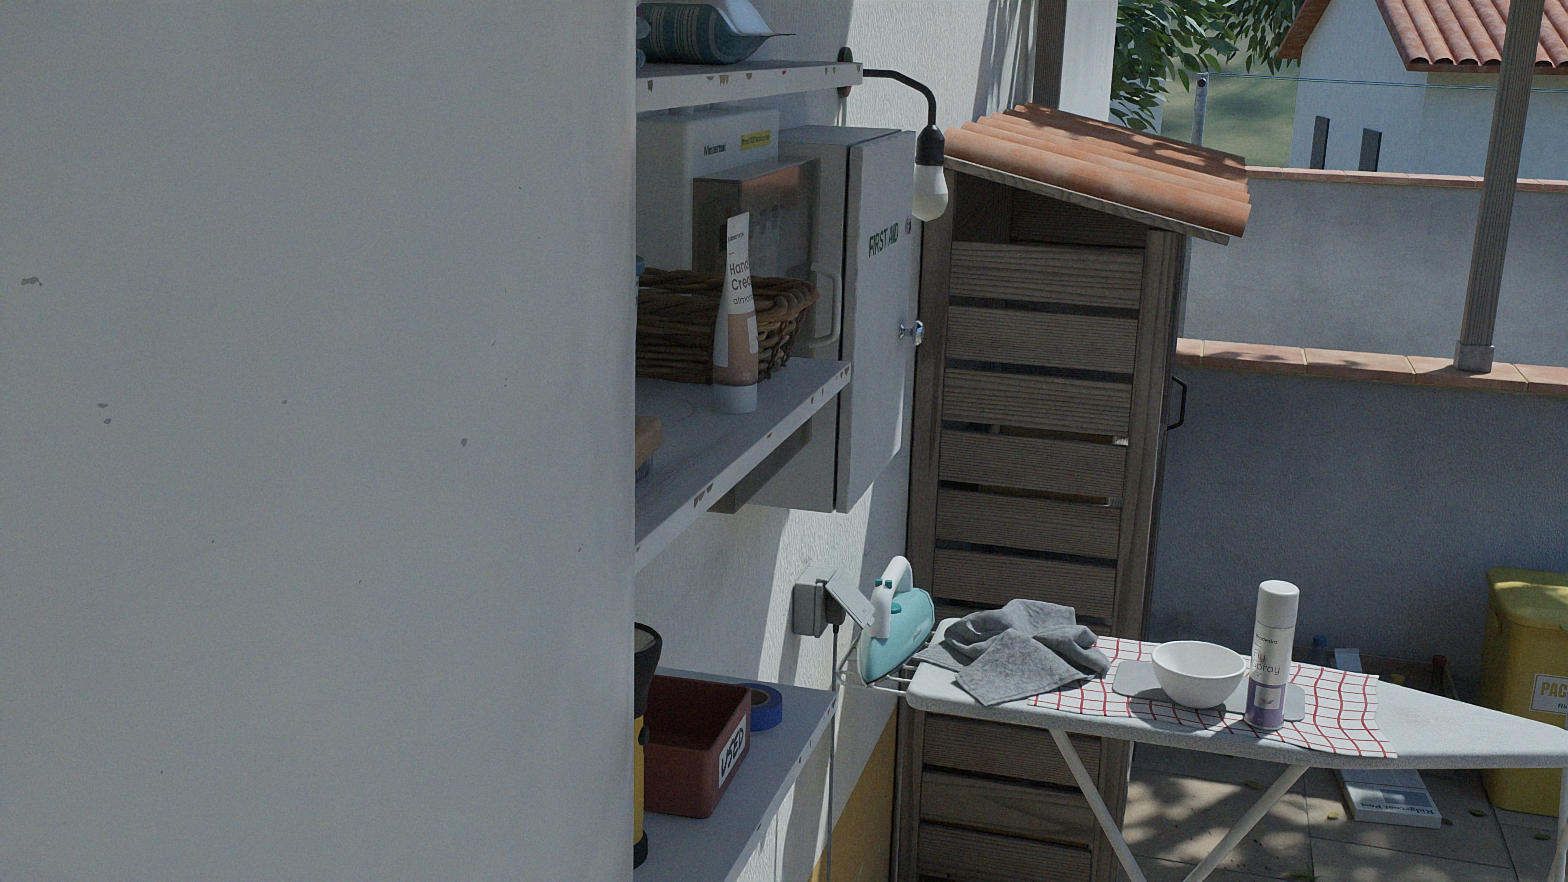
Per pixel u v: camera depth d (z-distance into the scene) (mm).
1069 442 2992
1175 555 4411
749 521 1992
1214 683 2258
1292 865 3566
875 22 2418
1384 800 3810
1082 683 2394
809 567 2311
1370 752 2192
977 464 3053
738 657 2004
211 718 216
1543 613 3707
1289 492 4280
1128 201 2817
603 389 304
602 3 285
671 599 1714
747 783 1274
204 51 197
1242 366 4213
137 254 195
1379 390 4150
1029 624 2578
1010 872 3249
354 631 234
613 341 311
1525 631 3714
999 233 3808
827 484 1847
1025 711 2302
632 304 337
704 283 1363
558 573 287
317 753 232
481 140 244
